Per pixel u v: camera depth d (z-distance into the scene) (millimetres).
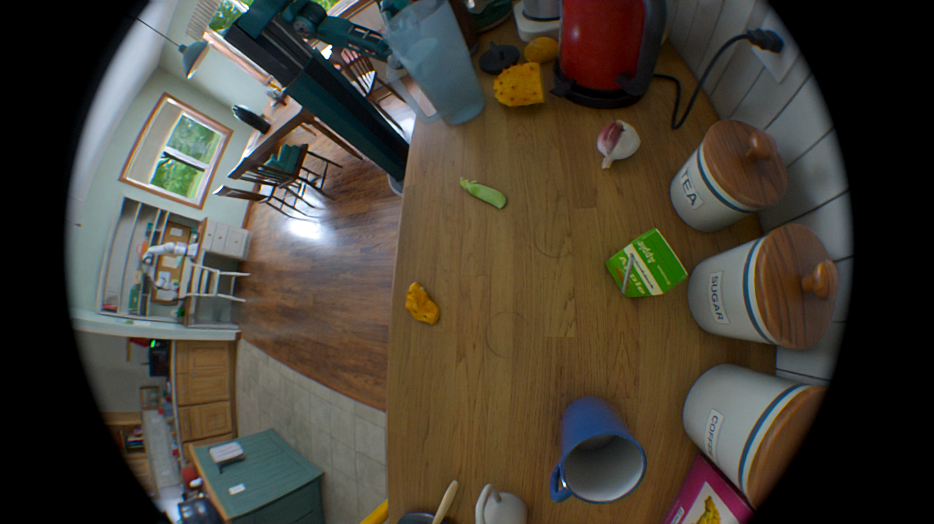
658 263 159
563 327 269
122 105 949
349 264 1728
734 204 146
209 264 2491
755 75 127
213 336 2055
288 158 1607
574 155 314
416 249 386
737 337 139
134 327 1169
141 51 757
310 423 1545
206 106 2234
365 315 1544
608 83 269
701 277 188
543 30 356
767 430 64
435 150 425
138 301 1418
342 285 1709
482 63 411
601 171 293
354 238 1774
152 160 1639
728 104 195
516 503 212
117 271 1242
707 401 146
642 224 255
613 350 237
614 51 221
